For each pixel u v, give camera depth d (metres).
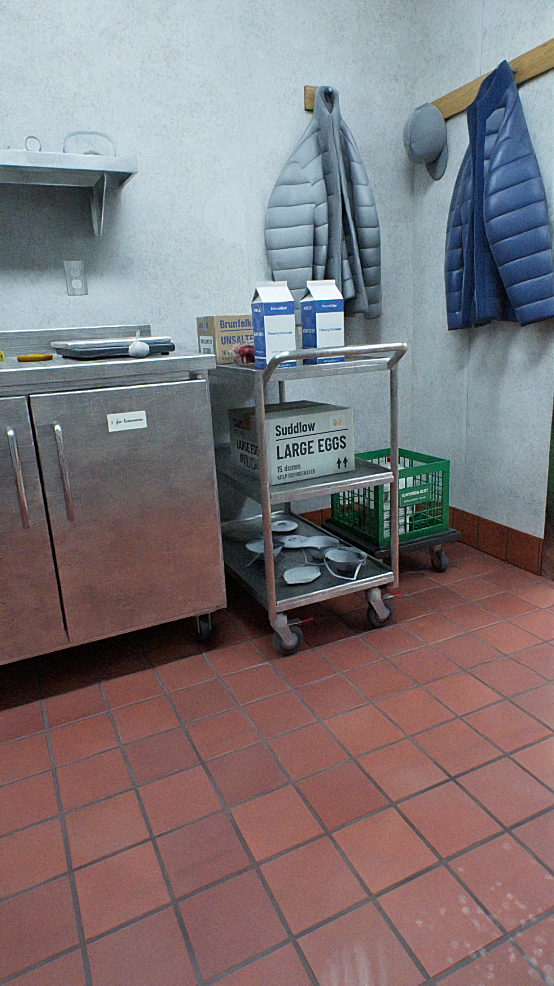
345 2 2.351
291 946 1.031
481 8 2.193
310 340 1.837
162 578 1.779
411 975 0.979
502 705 1.610
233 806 1.327
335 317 1.814
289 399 2.623
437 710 1.602
